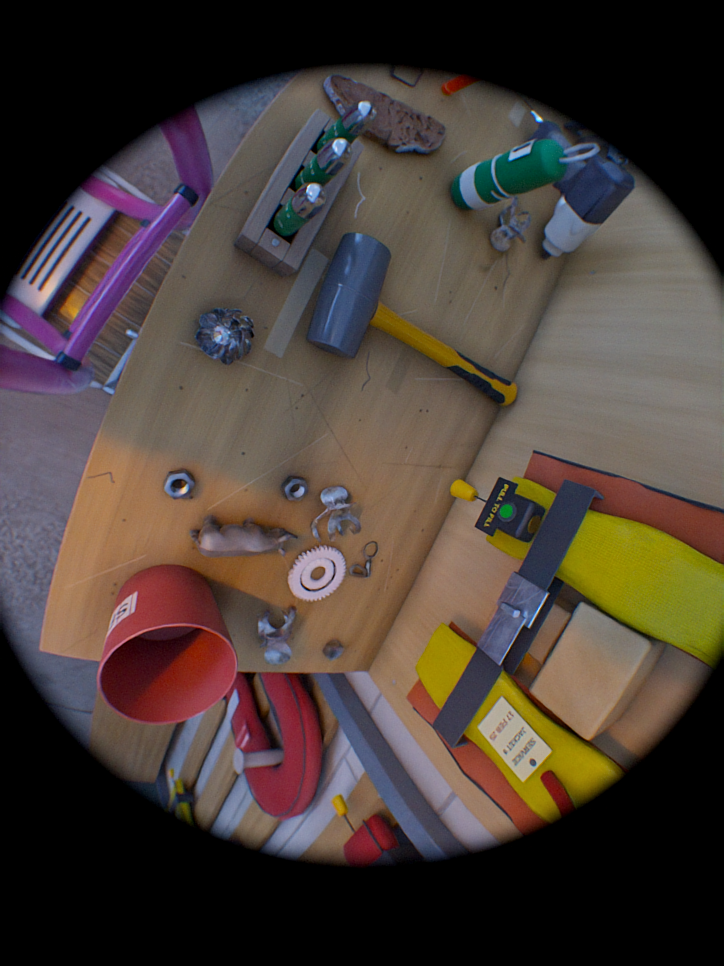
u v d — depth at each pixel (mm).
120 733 1208
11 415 887
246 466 446
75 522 362
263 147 345
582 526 368
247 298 390
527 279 599
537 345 630
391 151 415
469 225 507
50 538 1031
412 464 586
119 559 397
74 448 1007
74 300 763
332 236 415
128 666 377
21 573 1000
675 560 289
